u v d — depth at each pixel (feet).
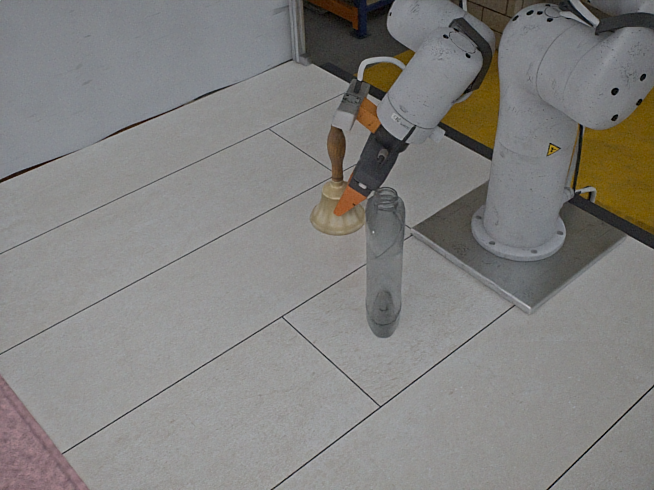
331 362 2.755
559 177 2.868
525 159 2.793
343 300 2.999
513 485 2.344
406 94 2.806
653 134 9.009
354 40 11.284
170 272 3.168
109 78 3.868
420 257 3.178
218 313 2.971
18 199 3.614
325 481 2.381
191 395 2.664
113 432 2.556
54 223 3.458
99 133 3.971
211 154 3.848
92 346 2.863
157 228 3.400
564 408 2.558
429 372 2.701
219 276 3.137
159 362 2.788
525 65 2.553
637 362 2.699
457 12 2.877
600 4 2.464
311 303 2.993
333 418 2.565
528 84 2.592
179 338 2.877
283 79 4.433
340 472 2.403
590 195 3.529
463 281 3.056
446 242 3.184
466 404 2.587
